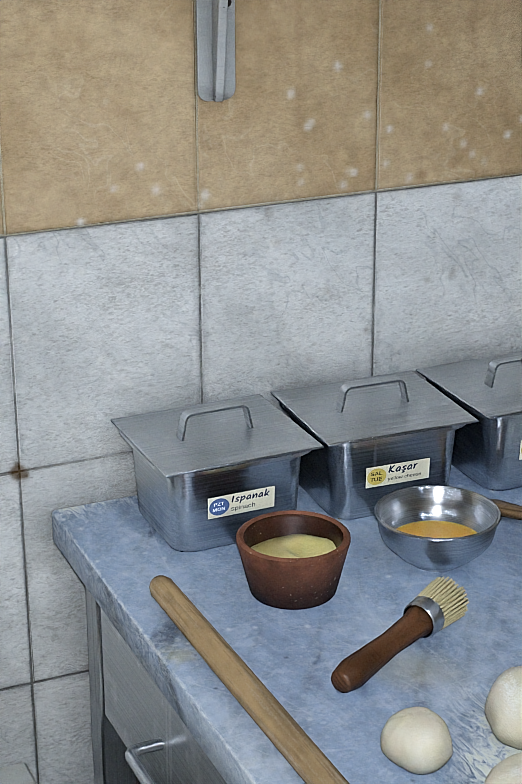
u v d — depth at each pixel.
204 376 1.900
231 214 1.846
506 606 1.675
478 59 1.903
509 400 1.896
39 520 1.878
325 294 1.926
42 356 1.814
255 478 1.774
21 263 1.769
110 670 1.859
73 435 1.860
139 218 1.805
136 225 1.806
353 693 1.528
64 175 1.755
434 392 1.918
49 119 1.728
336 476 1.827
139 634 1.638
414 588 1.709
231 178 1.832
